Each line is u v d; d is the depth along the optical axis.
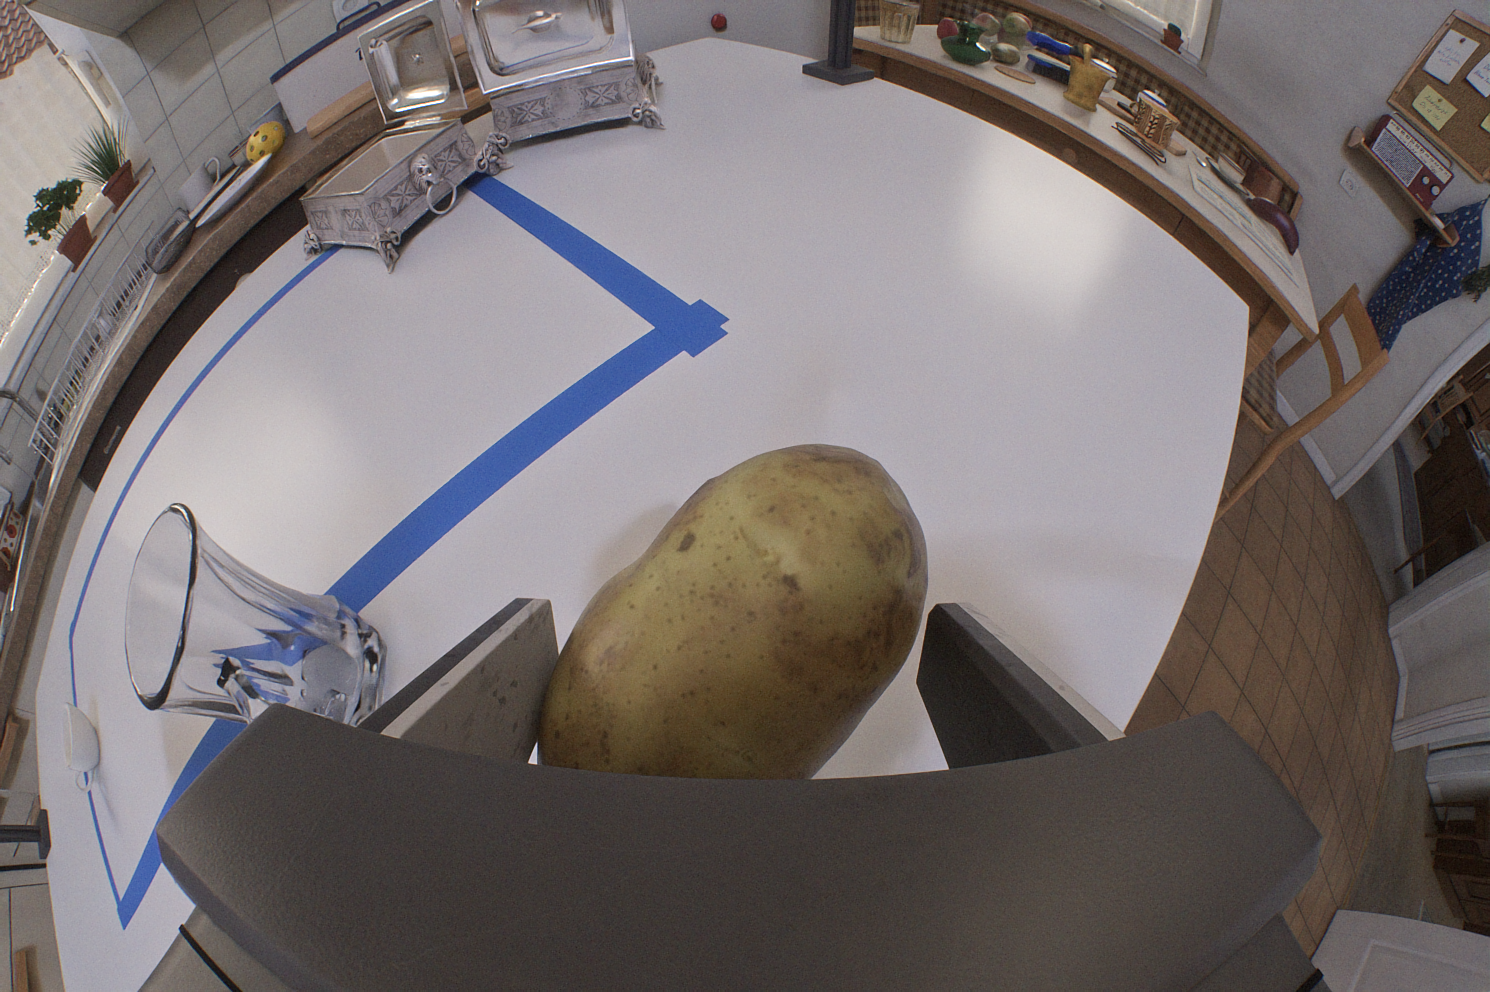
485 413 0.227
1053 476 0.200
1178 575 0.175
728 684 0.076
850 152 0.333
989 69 0.684
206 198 0.411
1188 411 0.216
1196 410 0.217
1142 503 0.192
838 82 0.413
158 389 0.289
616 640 0.080
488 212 0.316
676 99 0.400
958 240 0.278
